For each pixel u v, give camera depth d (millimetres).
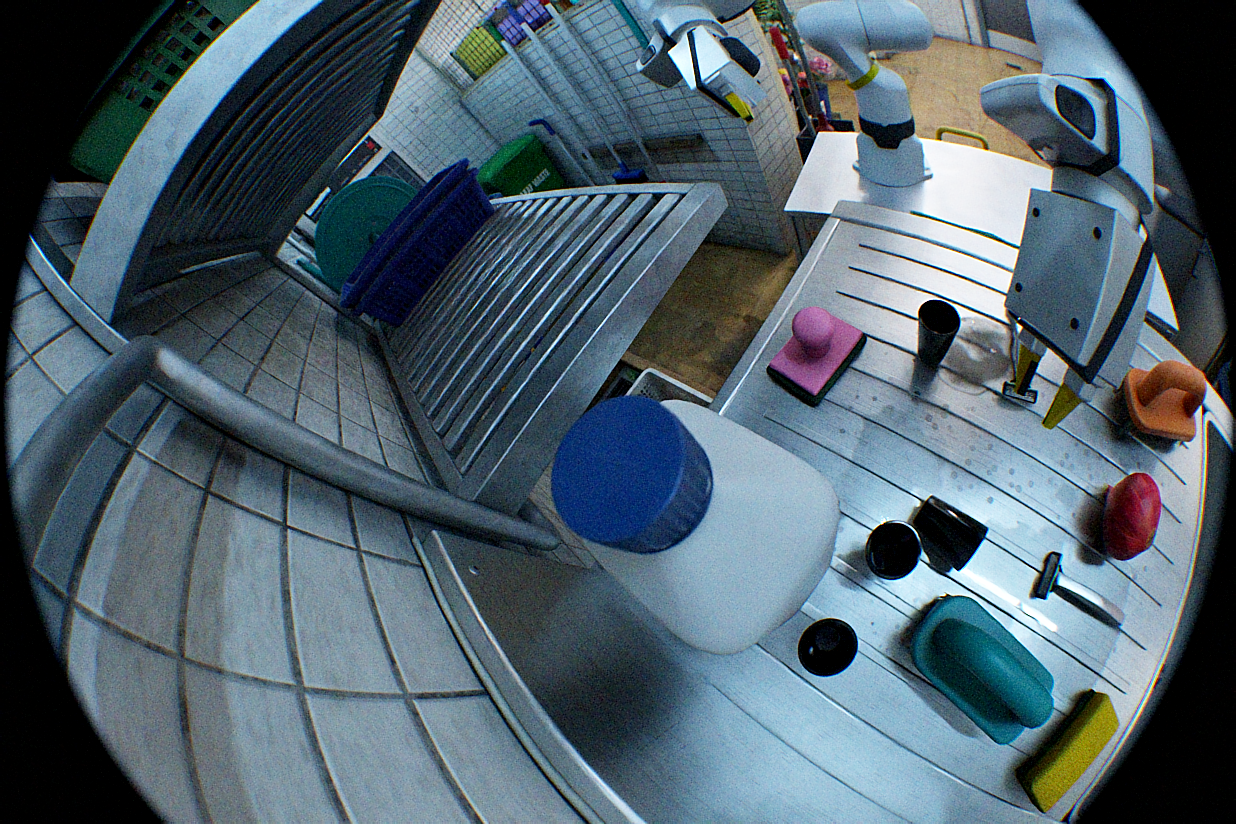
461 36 1442
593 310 327
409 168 1480
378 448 322
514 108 1581
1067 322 90
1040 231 101
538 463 329
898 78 350
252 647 72
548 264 431
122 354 55
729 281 1606
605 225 409
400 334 611
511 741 126
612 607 313
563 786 108
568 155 1718
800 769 170
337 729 73
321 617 116
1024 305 127
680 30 291
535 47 1073
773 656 254
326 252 785
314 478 199
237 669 59
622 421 108
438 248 614
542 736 128
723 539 114
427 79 1503
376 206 825
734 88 297
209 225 199
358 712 88
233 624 72
